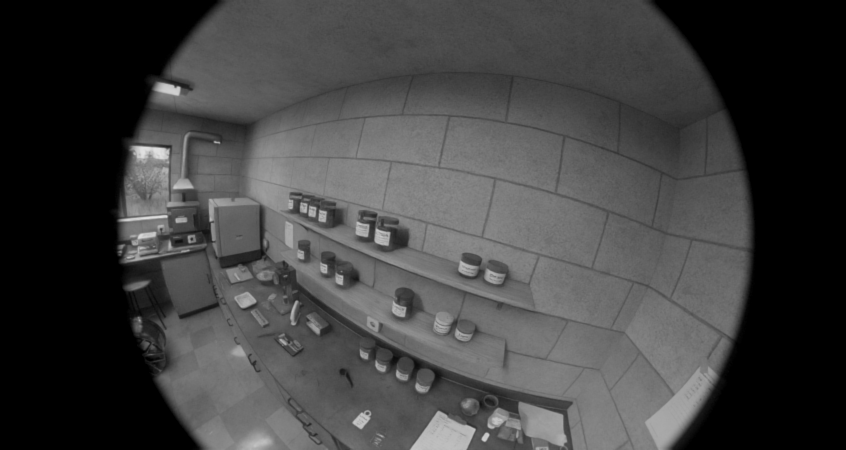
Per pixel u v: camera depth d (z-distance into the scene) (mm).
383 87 844
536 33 351
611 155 530
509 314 769
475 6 313
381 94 854
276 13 275
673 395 201
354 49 566
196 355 795
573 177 610
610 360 574
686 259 335
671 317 338
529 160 665
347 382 728
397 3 327
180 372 565
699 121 254
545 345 719
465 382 876
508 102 653
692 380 169
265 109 1200
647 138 444
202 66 376
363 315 1087
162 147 775
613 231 568
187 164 1026
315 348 877
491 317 800
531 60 486
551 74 520
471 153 744
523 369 768
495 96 667
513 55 493
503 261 755
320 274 983
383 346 1045
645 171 475
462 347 697
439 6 333
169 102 542
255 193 1583
